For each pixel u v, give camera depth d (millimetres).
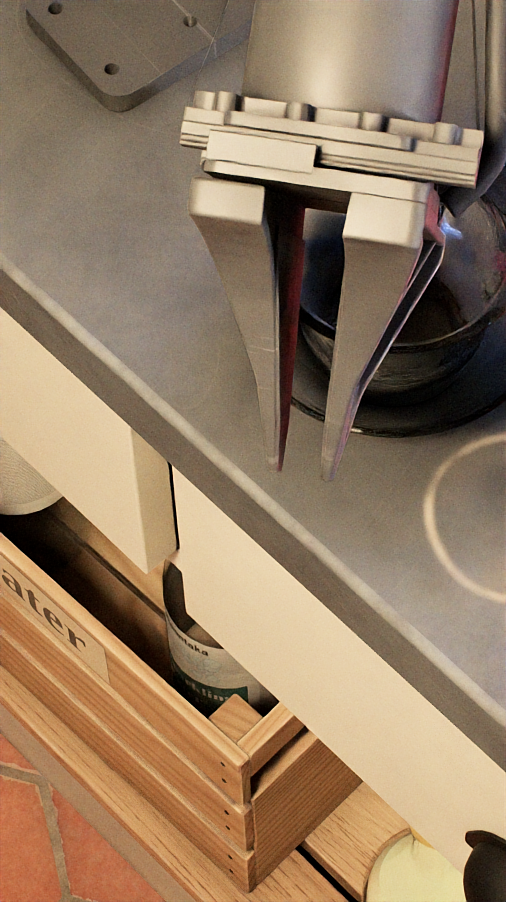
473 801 1042
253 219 690
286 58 713
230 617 1133
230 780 1523
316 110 702
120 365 1002
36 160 1052
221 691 1574
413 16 712
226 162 690
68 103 1066
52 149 1055
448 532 961
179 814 1659
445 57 726
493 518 964
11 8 1092
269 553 999
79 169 1049
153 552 1178
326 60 708
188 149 1053
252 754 1497
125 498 1141
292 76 712
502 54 724
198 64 1071
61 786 1824
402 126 699
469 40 1078
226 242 712
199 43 1067
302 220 784
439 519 964
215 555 1096
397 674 1017
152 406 996
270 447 773
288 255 748
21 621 1637
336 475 975
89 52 1066
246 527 1000
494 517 964
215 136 692
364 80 708
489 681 930
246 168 689
